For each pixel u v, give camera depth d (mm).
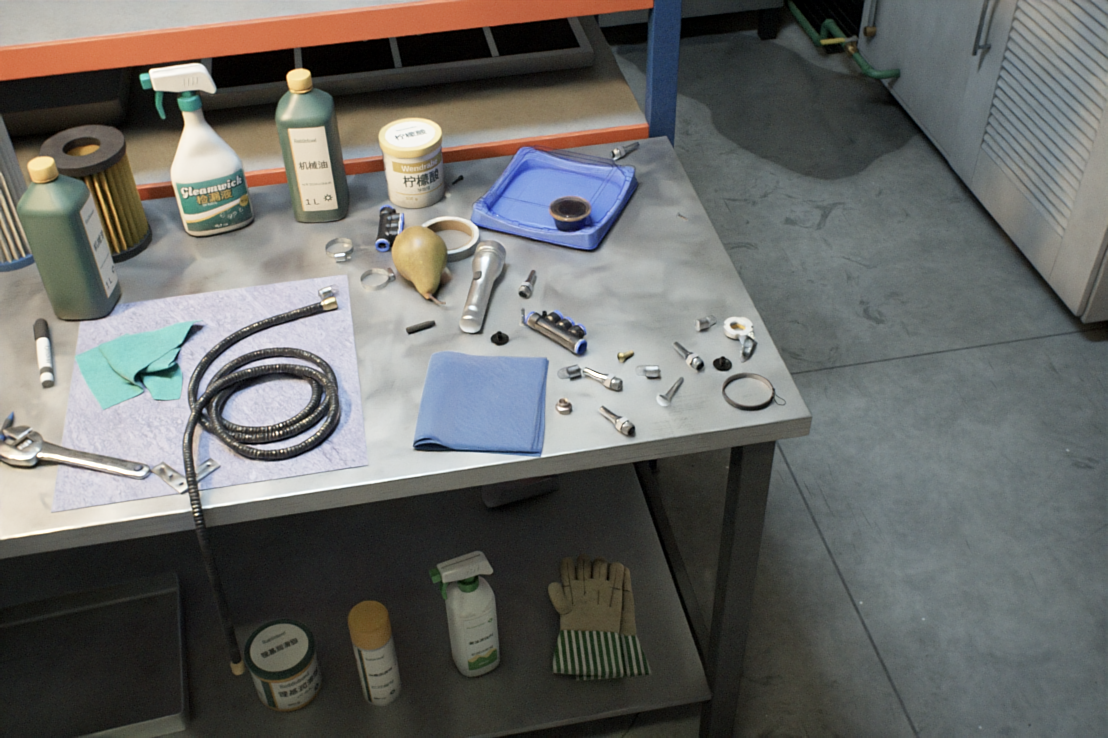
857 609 2326
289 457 1491
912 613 2314
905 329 2940
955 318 2965
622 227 1836
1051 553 2411
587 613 2064
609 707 1955
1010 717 2141
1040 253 2912
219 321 1696
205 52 1817
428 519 2270
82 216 1618
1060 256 2828
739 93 3827
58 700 1996
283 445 1507
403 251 1706
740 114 3730
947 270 3109
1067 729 2119
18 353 1661
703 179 3465
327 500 1463
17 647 2078
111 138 1753
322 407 1539
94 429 1540
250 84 2130
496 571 2172
